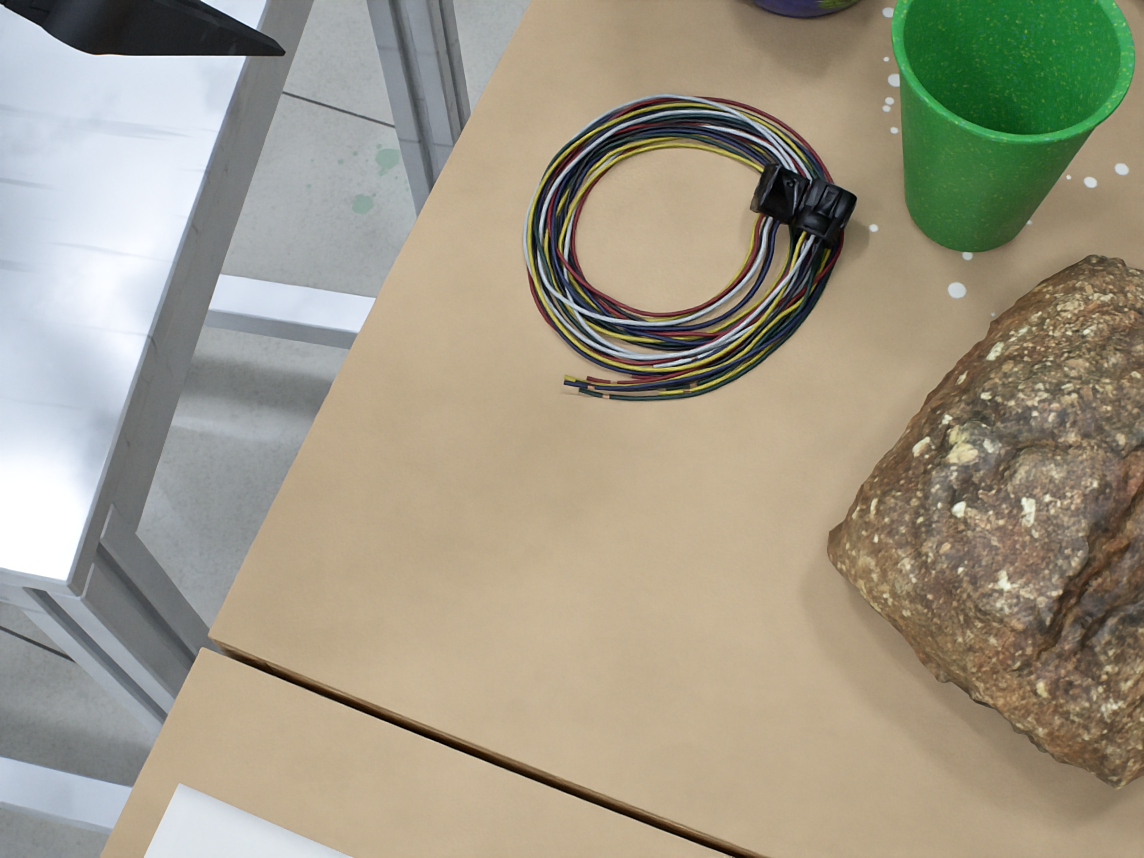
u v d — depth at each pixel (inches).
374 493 24.16
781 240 25.58
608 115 26.66
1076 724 20.33
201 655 23.27
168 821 22.30
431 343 25.12
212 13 19.20
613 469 24.15
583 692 22.82
